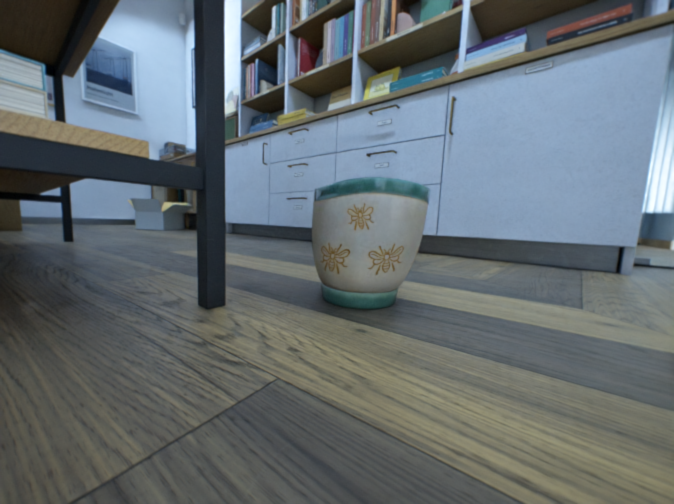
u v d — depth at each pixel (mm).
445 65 1575
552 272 881
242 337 310
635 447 173
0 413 181
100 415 182
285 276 655
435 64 1609
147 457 152
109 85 3021
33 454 151
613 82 869
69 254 860
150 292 475
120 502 128
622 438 180
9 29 912
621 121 863
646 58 823
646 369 273
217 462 151
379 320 382
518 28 1352
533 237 1023
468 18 1242
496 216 1095
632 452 169
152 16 3274
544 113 981
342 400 207
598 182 904
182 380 225
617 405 214
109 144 297
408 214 383
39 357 251
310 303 448
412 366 261
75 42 903
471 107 1127
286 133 1835
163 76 3425
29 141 252
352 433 175
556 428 187
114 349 271
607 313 457
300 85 2011
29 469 142
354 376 240
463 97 1144
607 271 946
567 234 962
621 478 151
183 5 3513
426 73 1282
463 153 1157
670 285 735
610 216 892
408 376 244
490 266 963
